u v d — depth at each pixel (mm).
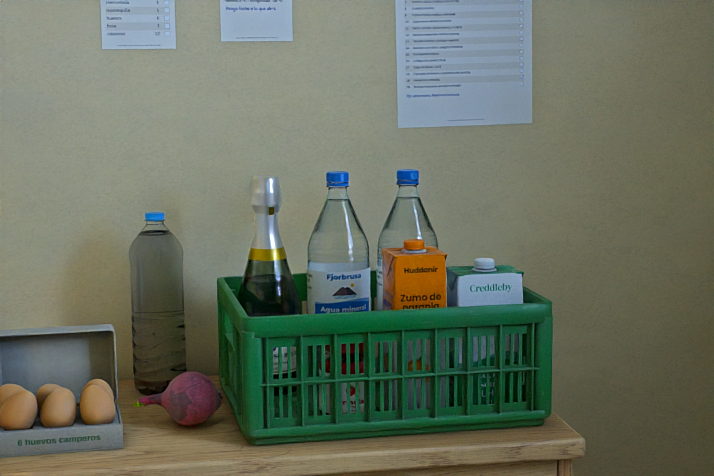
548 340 1670
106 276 1933
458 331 1649
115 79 1890
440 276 1673
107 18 1873
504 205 2021
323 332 1606
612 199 2049
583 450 1642
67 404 1605
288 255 1975
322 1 1922
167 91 1905
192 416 1678
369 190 1980
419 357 1685
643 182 2054
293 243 1973
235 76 1918
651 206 2062
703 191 2073
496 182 2012
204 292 1962
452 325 1639
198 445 1624
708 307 2107
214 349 1979
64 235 1913
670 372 2114
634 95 2028
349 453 1591
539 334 1667
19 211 1896
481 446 1618
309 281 1819
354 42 1940
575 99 2013
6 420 1586
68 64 1875
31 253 1909
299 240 1974
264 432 1611
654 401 2118
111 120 1898
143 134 1909
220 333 1855
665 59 2027
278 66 1927
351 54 1942
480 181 2008
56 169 1896
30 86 1871
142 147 1912
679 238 2079
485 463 1622
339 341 1619
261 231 1790
